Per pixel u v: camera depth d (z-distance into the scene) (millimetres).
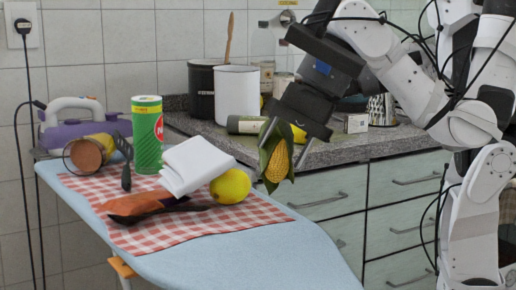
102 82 1859
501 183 1370
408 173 1914
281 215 1340
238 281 1061
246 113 1826
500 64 1092
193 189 1285
